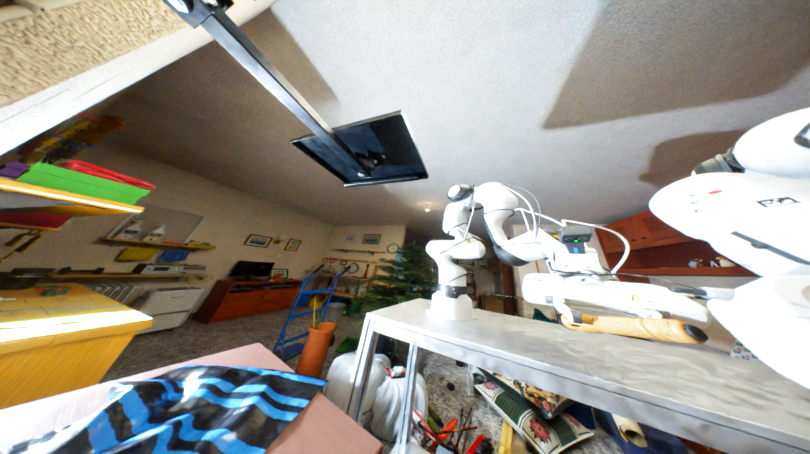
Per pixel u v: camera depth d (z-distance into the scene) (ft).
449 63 2.288
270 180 6.368
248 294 6.959
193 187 6.414
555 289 0.945
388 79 2.553
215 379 1.082
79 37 0.559
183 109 3.457
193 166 5.828
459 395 3.616
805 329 0.263
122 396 0.834
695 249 5.006
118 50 0.622
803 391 0.936
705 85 2.272
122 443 0.690
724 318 0.359
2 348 1.167
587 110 2.740
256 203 8.323
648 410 0.775
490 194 1.808
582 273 1.035
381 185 5.955
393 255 10.305
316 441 0.805
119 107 3.556
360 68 2.442
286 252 9.714
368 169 1.572
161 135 4.338
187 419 0.806
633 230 5.903
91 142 1.676
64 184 1.481
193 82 2.874
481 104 2.800
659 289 0.794
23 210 2.313
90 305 1.929
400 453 1.833
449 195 2.203
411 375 2.222
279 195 7.856
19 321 1.433
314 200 8.095
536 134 3.281
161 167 5.743
